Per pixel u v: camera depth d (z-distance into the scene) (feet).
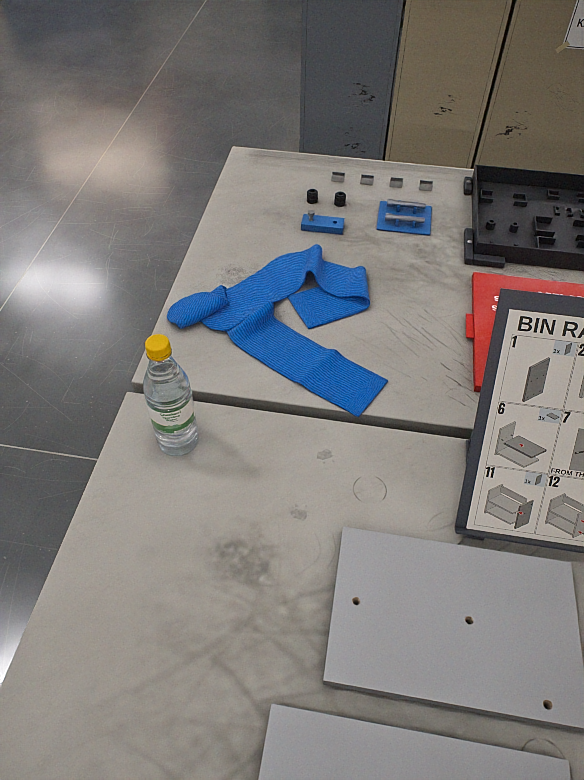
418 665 2.467
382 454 3.152
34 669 2.503
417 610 2.603
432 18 7.881
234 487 3.030
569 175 4.522
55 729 2.368
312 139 9.371
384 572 2.707
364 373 3.471
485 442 2.728
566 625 2.566
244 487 3.030
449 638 2.532
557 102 8.382
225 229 4.307
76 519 2.920
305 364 3.511
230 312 3.755
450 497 2.998
